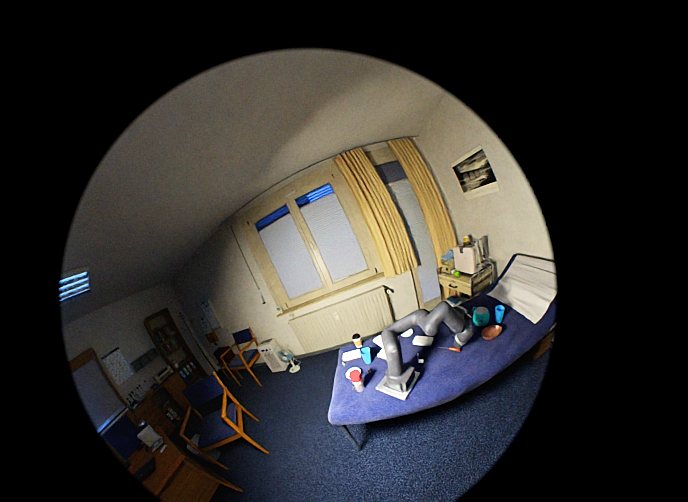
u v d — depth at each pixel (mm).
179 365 2210
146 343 1826
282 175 1529
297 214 1917
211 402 2092
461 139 477
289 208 1907
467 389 392
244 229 2134
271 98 421
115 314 1325
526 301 330
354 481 552
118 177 271
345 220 1838
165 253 1634
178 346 2498
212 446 802
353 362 1002
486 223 821
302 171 1599
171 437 1230
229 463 890
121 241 729
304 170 1589
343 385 843
